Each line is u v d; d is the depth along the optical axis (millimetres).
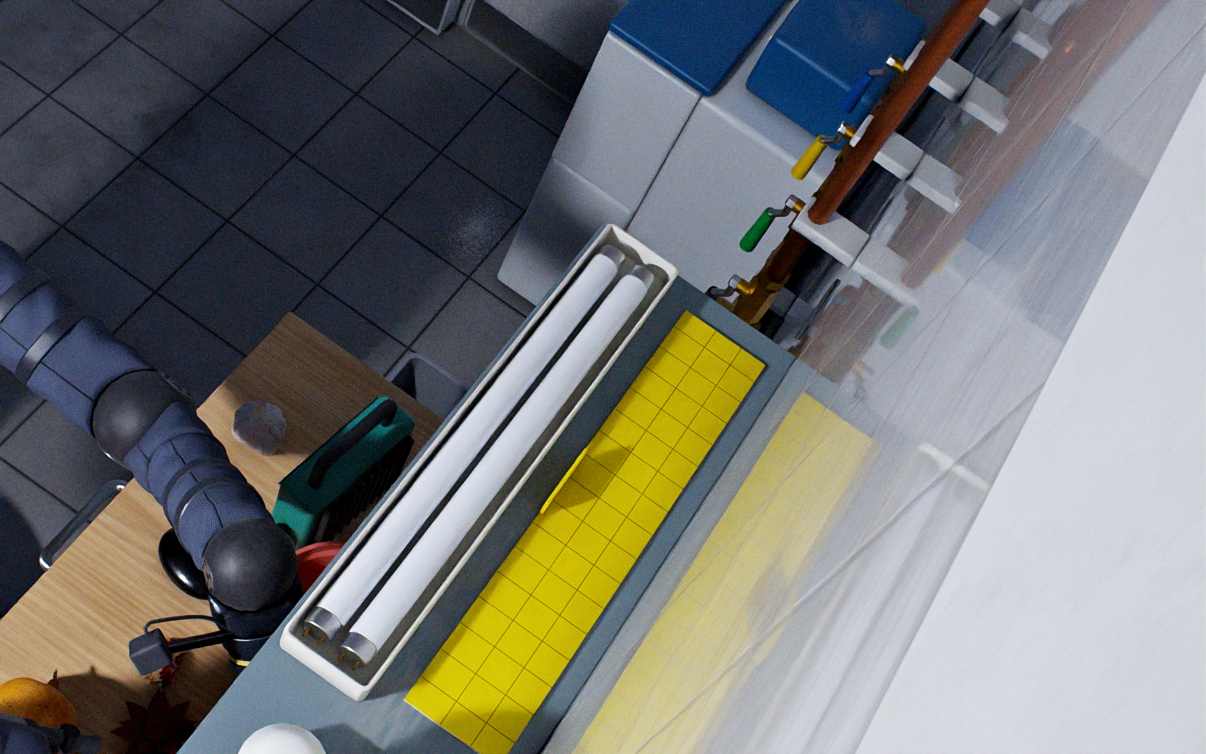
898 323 834
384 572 1217
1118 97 626
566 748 1018
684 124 2504
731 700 543
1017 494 361
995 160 924
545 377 1341
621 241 1434
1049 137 752
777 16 2574
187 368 2780
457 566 1226
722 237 2631
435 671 1210
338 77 3173
